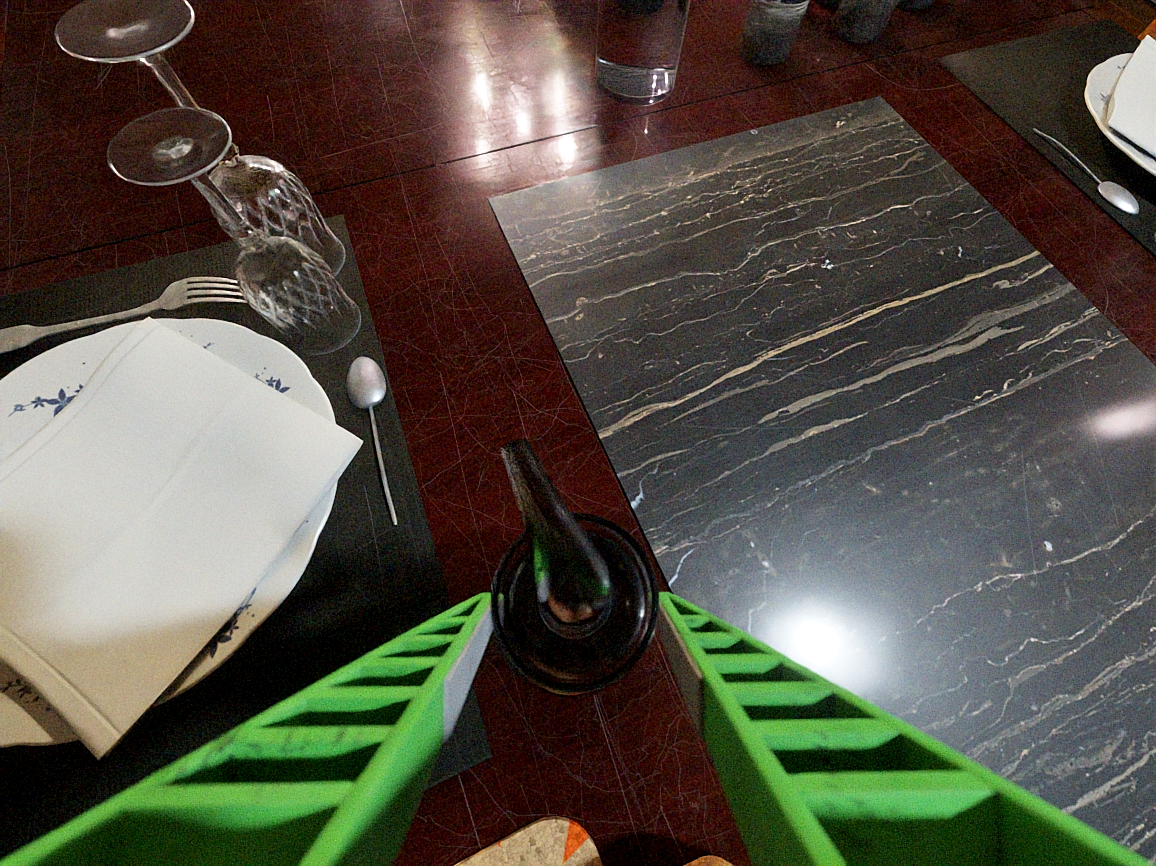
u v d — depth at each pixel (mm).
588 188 432
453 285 384
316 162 432
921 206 444
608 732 264
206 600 259
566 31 535
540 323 373
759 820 63
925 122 500
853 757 71
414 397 341
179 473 292
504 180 435
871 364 369
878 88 520
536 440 332
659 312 379
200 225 396
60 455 292
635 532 309
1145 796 261
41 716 235
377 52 503
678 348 366
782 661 97
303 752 69
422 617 281
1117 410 363
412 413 336
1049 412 359
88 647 247
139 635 251
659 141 467
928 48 557
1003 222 440
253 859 56
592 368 355
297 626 275
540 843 239
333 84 478
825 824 58
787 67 528
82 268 373
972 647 288
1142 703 280
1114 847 50
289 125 451
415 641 107
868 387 360
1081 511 328
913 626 292
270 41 502
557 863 236
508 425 336
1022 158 483
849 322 384
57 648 246
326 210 410
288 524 273
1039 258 424
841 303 392
